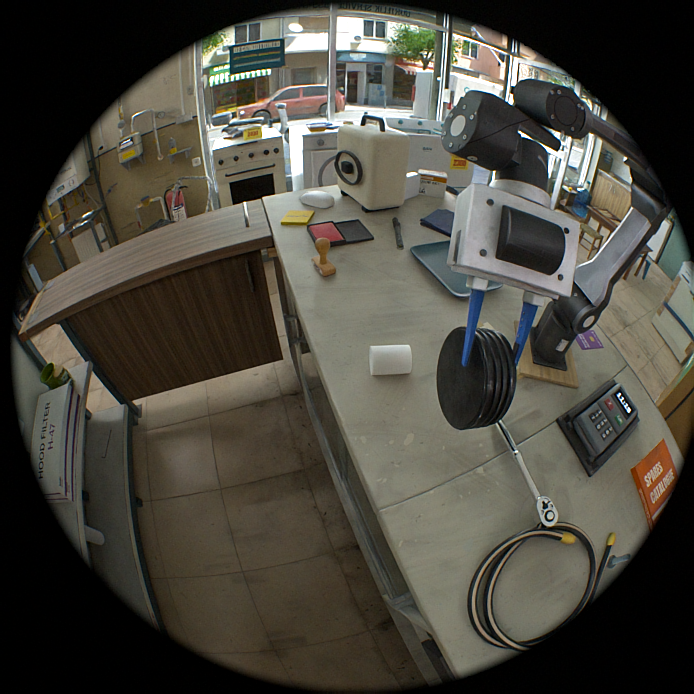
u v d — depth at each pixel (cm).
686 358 179.8
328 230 75.8
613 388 42.3
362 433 42.7
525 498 35.5
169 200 213.6
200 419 144.3
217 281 109.8
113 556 76.2
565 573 26.6
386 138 67.7
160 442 133.2
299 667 68.4
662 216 24.6
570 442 40.1
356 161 74.7
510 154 20.7
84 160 141.6
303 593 94.0
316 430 133.0
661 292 256.5
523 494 35.9
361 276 65.4
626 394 41.1
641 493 31.4
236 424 144.2
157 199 212.6
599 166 351.8
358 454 40.6
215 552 101.6
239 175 182.7
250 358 146.6
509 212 21.2
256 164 181.6
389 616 87.7
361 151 72.7
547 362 49.5
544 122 18.6
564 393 46.9
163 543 99.2
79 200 171.0
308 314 57.6
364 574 101.0
